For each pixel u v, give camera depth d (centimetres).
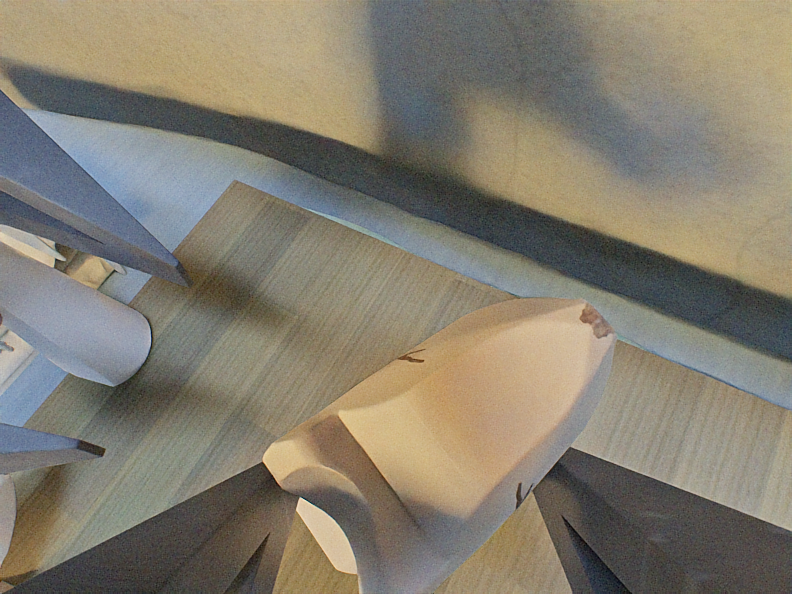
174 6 39.4
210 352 29.7
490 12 26.3
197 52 42.8
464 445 5.8
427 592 6.0
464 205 41.1
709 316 37.0
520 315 6.0
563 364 5.5
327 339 29.2
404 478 6.1
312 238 32.5
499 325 5.9
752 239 29.6
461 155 36.4
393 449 6.1
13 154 10.1
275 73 39.7
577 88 27.3
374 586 6.0
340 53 34.3
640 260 35.8
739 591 5.2
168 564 6.4
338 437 6.4
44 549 25.8
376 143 40.4
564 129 29.9
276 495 9.6
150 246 10.6
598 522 7.6
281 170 35.7
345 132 41.3
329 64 35.7
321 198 34.1
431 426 5.9
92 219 10.3
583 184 32.7
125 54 49.4
